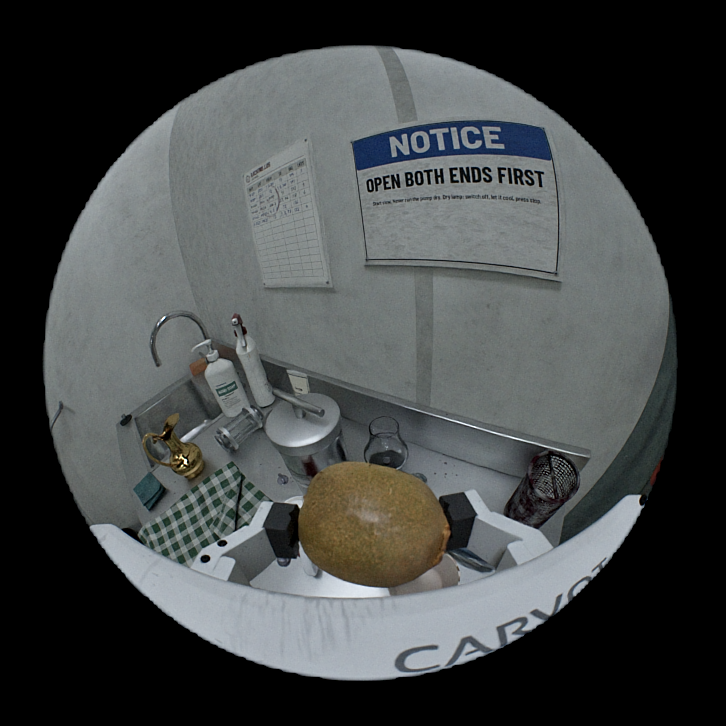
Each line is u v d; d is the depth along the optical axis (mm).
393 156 252
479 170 208
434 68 126
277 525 70
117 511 591
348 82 197
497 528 59
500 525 59
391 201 292
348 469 80
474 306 309
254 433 570
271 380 731
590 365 237
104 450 591
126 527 614
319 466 336
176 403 803
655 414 161
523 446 338
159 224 660
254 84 236
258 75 210
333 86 210
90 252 420
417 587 244
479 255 267
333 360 541
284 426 331
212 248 619
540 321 262
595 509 294
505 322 293
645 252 110
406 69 146
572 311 228
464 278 298
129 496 678
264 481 444
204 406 890
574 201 161
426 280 331
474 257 272
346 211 341
